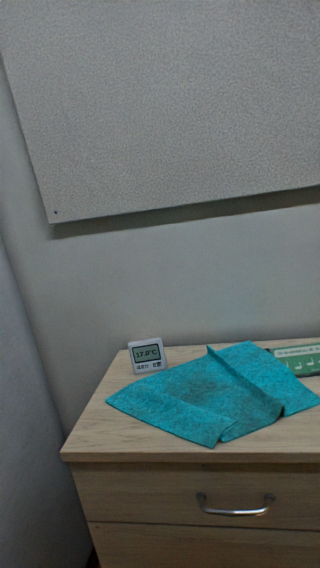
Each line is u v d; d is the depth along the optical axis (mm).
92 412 1211
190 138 1178
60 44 1169
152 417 1139
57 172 1285
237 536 1084
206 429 1045
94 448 1090
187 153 1192
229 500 1053
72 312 1465
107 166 1249
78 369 1536
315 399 1081
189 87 1138
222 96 1128
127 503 1123
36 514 1464
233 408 1109
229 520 1073
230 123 1145
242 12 1060
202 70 1119
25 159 1325
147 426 1120
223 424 1046
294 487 1003
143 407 1179
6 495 1344
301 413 1056
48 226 1381
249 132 1143
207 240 1291
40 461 1507
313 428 1009
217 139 1165
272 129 1130
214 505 1067
